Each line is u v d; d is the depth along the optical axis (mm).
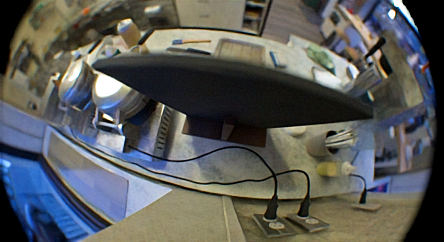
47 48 1104
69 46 1747
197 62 79
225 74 81
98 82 272
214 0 1261
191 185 413
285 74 76
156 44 599
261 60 535
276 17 2072
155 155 359
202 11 1457
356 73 498
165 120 409
